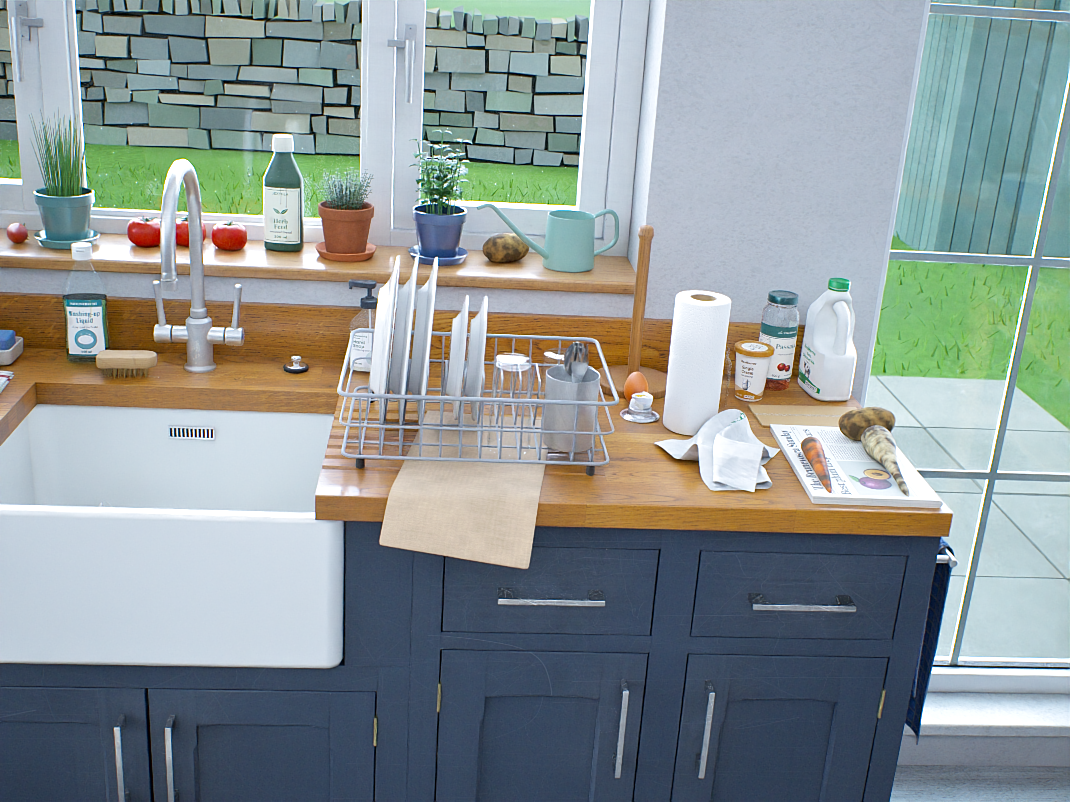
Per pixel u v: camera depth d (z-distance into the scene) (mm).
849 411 2100
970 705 2814
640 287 2238
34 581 1817
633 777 2031
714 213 2317
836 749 2038
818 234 2345
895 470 1938
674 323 2065
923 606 1953
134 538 1803
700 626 1938
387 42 2336
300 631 1875
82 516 1787
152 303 2288
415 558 1864
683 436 2093
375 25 2331
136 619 1850
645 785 2038
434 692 1948
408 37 2350
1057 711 2814
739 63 2224
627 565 1892
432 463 1913
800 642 1961
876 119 2275
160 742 1947
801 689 1992
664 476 1932
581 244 2359
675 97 2237
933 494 1901
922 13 2214
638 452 2015
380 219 2461
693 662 1961
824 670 1982
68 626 1846
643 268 2225
